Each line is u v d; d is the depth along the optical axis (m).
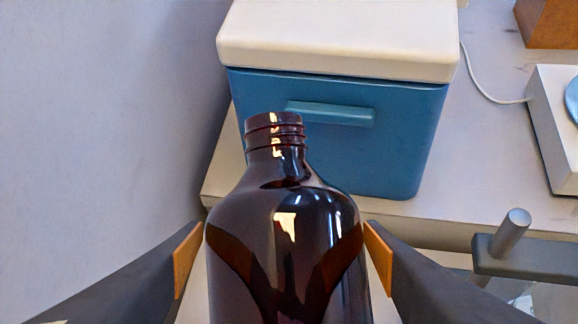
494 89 0.602
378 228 0.160
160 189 0.451
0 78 0.239
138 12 0.376
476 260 0.262
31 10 0.256
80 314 0.087
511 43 0.659
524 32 0.657
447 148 0.544
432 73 0.354
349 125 0.399
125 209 0.385
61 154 0.294
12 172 0.253
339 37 0.361
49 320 0.084
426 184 0.513
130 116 0.379
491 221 0.479
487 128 0.560
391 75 0.363
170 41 0.443
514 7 0.701
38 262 0.281
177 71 0.466
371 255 0.159
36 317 0.086
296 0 0.397
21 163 0.259
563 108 0.503
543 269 0.254
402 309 0.121
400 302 0.123
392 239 0.145
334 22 0.374
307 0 0.396
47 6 0.269
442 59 0.343
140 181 0.407
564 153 0.466
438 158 0.535
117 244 0.376
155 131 0.428
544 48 0.645
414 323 0.110
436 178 0.517
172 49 0.449
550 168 0.496
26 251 0.270
